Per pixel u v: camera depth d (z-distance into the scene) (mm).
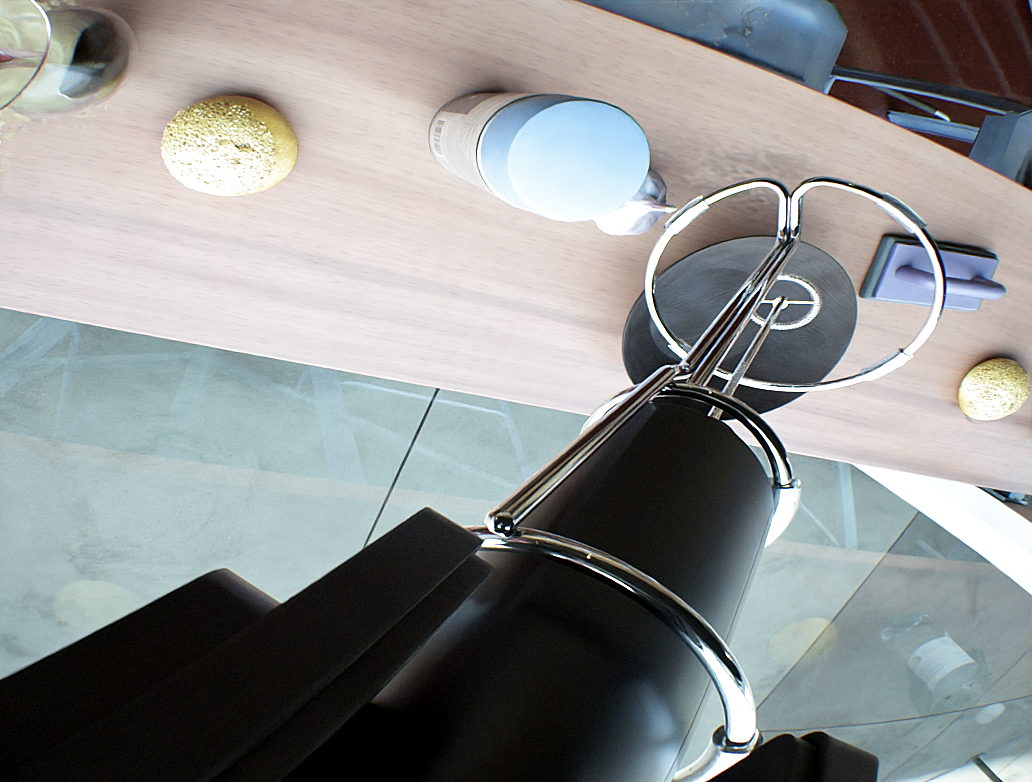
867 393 694
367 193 513
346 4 454
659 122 533
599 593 76
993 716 3406
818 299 214
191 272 513
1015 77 1711
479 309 571
